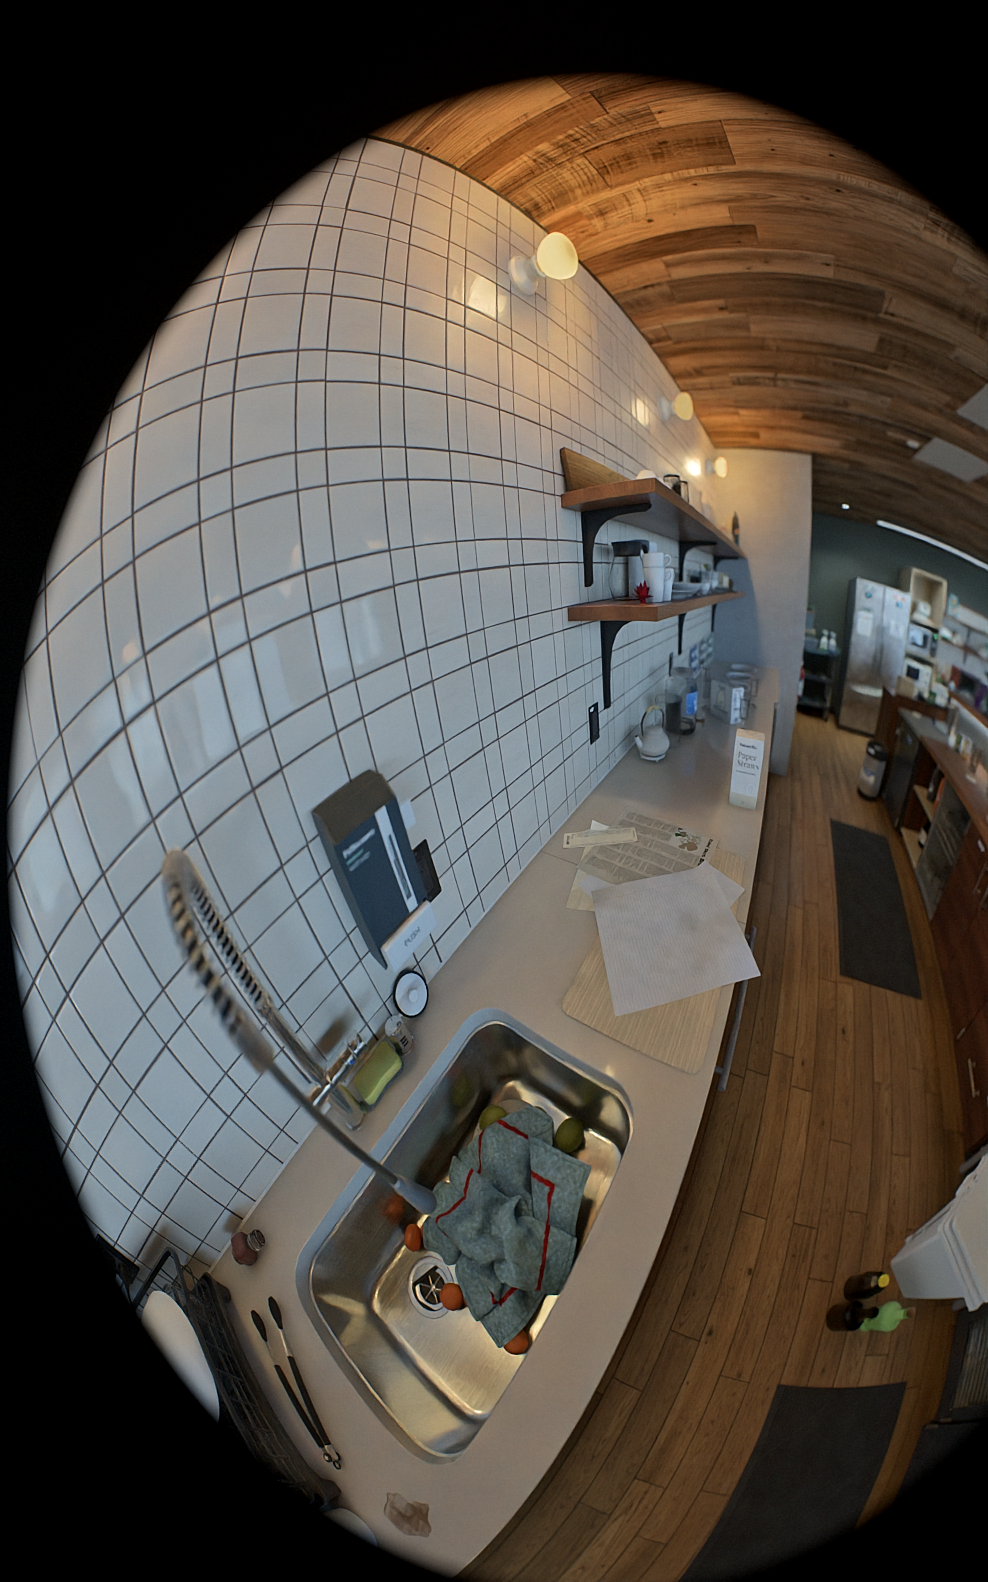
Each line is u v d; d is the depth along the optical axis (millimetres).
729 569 2728
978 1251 264
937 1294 334
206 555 189
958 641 3129
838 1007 1490
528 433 652
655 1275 826
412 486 457
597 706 1260
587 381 764
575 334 641
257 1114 342
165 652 172
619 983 728
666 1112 529
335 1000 517
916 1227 649
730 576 2752
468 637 684
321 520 336
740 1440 321
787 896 2105
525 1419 181
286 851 410
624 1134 642
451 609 624
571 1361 254
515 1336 369
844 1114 1110
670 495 808
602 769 1404
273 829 385
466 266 290
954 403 495
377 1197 451
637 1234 390
